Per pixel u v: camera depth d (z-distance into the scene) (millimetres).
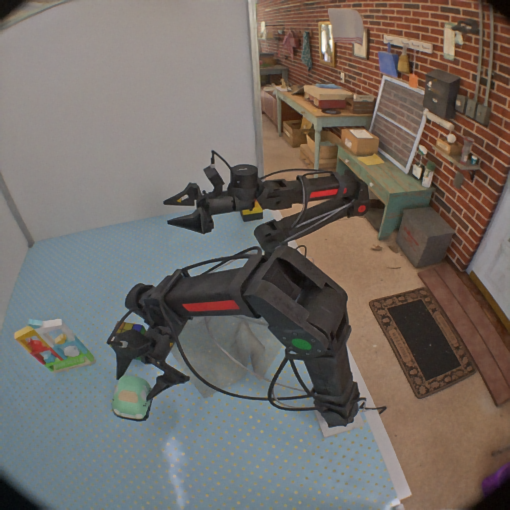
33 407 585
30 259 1034
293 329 338
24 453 471
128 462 510
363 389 643
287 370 697
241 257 407
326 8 2644
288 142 3795
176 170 1075
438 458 1073
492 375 1350
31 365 686
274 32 4616
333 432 559
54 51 652
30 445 495
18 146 832
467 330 1624
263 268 361
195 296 420
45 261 1021
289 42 3881
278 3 3918
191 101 912
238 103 951
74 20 599
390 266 2137
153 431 578
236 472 506
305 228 874
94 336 777
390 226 2275
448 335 1642
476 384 1360
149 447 546
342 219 2569
